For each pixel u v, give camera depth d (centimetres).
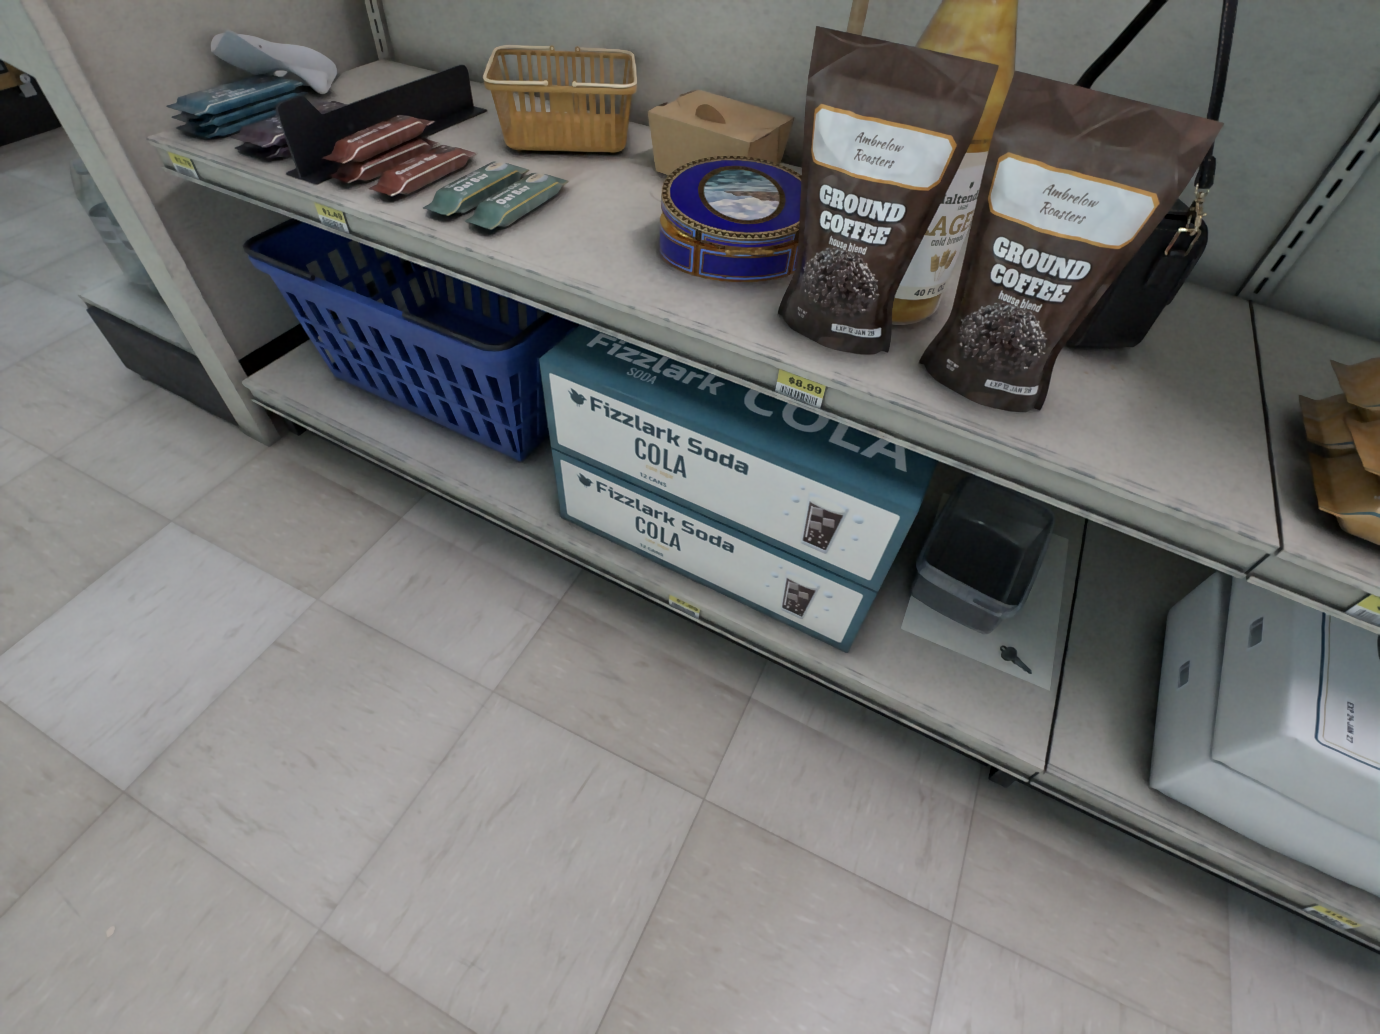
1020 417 51.1
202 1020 60.7
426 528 101.2
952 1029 64.6
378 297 102.1
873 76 42.3
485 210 63.7
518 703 84.1
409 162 68.8
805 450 60.1
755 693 87.3
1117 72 60.6
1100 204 40.3
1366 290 62.1
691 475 67.0
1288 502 47.0
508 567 97.6
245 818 72.7
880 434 53.9
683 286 60.0
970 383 51.1
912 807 78.9
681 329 56.4
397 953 65.7
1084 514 49.8
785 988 66.1
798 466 59.1
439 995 63.7
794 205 60.1
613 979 65.7
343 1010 62.2
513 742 80.8
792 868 73.6
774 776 80.3
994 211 43.3
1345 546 44.5
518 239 63.6
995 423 50.4
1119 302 53.3
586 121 83.7
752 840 75.3
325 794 75.1
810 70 43.8
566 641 90.3
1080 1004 66.6
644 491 72.8
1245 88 56.9
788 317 56.8
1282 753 53.3
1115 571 85.7
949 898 72.6
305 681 83.8
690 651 90.7
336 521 100.9
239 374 100.1
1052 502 50.4
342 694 83.1
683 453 65.3
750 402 63.9
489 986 64.5
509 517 87.1
